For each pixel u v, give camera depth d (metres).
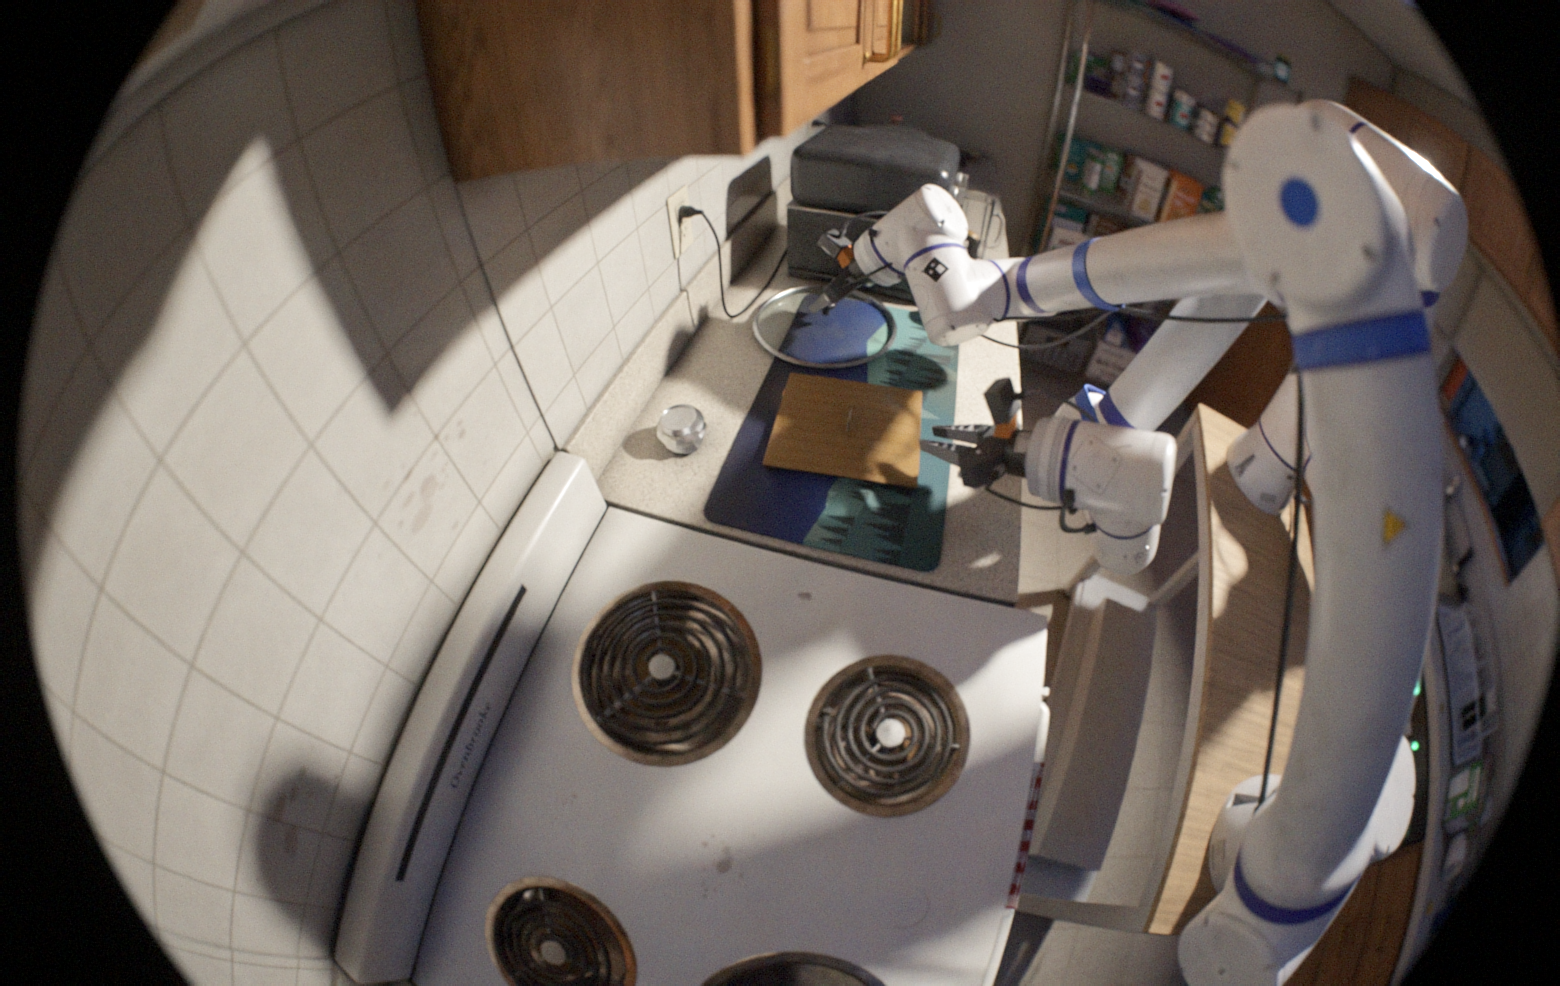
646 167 0.644
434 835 0.375
